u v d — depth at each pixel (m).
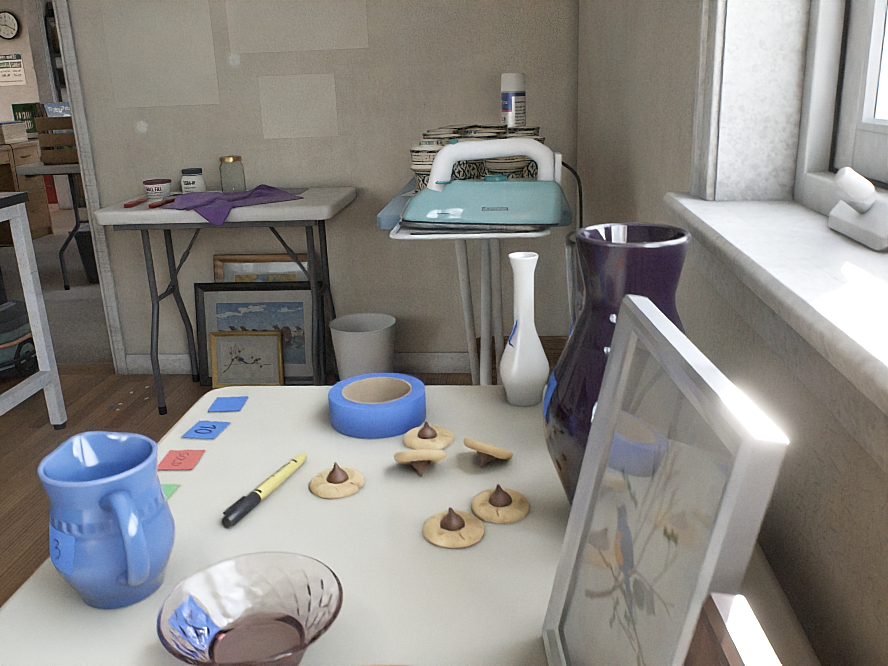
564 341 2.886
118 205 2.682
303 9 2.761
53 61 7.438
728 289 0.788
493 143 1.324
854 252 0.629
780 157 0.866
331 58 2.805
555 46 2.734
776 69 0.839
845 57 0.806
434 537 0.672
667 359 0.392
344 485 0.759
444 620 0.579
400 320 3.089
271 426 0.917
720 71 0.849
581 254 0.603
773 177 0.873
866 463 0.507
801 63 0.835
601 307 0.603
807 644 0.541
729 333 0.835
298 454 0.824
